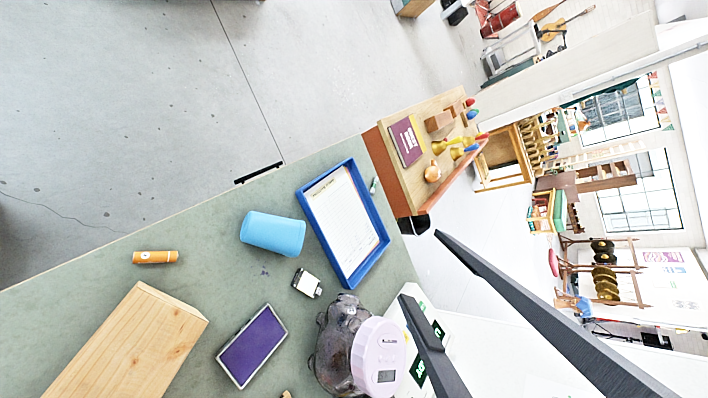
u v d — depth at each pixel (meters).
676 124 5.090
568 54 2.352
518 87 2.697
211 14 1.357
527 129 2.868
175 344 0.271
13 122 0.830
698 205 5.274
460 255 0.105
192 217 0.378
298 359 0.451
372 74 2.290
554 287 5.605
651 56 2.010
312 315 0.485
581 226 6.605
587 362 0.059
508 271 3.807
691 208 5.385
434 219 2.582
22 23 0.883
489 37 5.706
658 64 2.002
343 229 0.568
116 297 0.309
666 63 1.975
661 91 5.057
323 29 1.947
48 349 0.267
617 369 0.055
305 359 0.459
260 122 1.440
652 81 5.084
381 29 2.541
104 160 0.964
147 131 1.072
